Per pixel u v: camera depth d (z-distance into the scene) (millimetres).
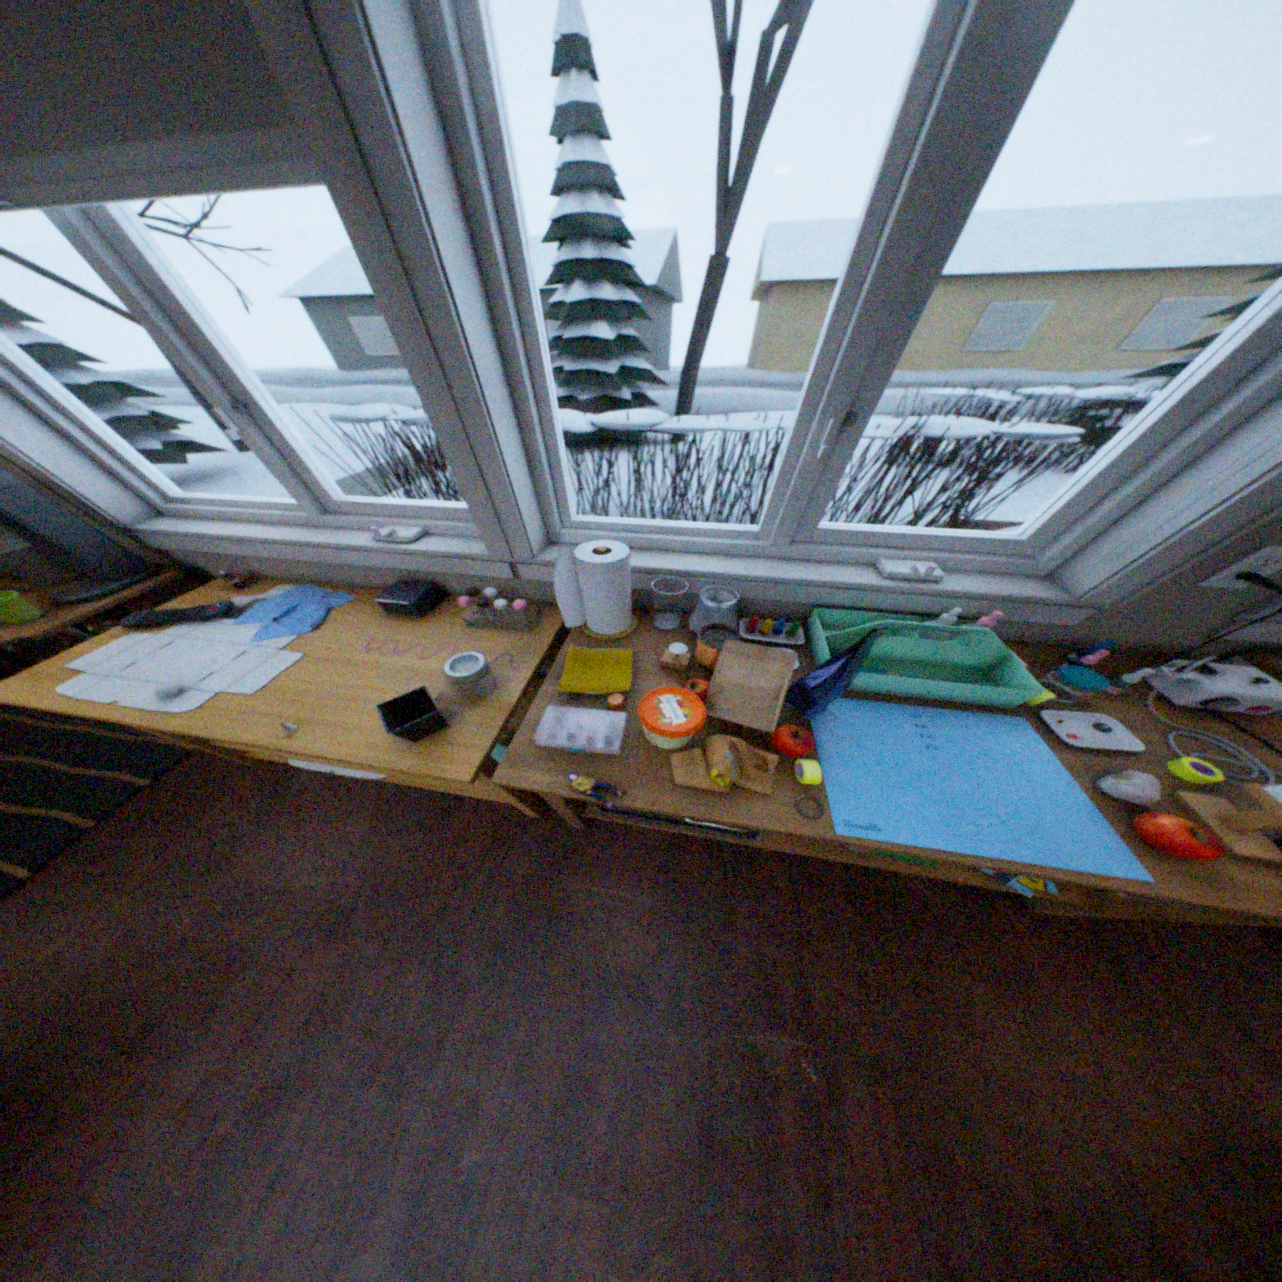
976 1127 731
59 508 979
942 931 971
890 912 1004
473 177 490
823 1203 669
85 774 1347
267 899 1043
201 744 1185
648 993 885
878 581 824
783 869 1087
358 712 771
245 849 1146
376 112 395
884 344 579
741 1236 646
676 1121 741
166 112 456
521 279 588
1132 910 795
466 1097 767
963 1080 777
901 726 688
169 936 980
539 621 1011
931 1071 787
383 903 1032
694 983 898
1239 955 927
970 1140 720
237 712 774
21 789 1304
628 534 949
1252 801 573
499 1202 673
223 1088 780
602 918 1000
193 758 1398
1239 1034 824
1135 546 673
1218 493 576
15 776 1342
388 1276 621
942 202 460
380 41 370
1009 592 784
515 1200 675
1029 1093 763
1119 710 713
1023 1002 867
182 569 1196
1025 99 397
